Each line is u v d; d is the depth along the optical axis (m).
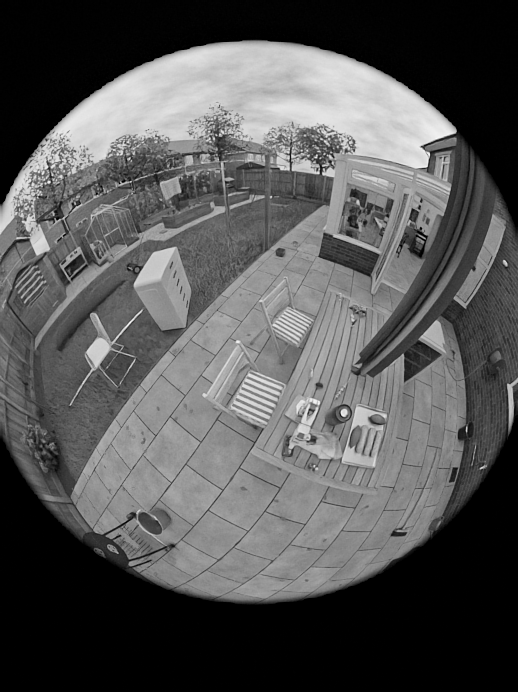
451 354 1.626
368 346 0.884
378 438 0.662
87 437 1.083
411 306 0.506
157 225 5.992
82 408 1.323
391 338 0.640
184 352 1.983
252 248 3.563
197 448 1.282
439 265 0.320
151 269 1.685
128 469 0.994
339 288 2.701
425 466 0.730
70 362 1.764
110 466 0.944
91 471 0.786
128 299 2.693
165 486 0.966
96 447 1.041
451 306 1.928
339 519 0.682
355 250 2.816
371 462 0.603
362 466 0.593
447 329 1.991
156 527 0.539
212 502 0.919
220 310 2.421
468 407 0.858
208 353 1.974
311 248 3.666
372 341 0.842
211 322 2.282
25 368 1.080
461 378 1.275
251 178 8.426
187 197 7.751
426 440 0.960
